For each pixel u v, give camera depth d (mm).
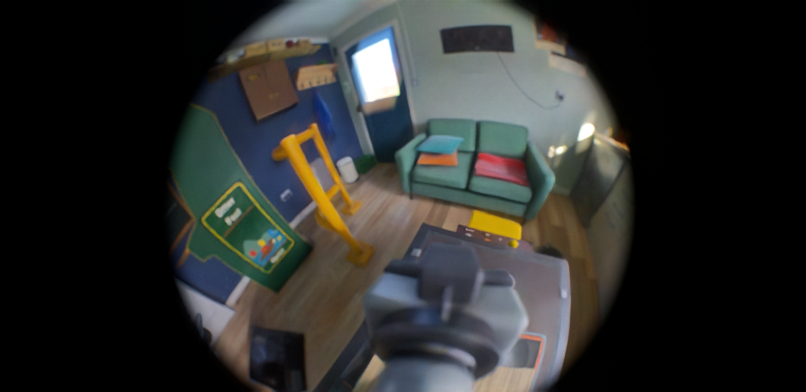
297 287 1050
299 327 766
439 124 1322
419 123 1689
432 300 66
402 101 1561
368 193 1910
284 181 1471
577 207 871
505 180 922
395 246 1236
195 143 286
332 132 1822
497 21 430
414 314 51
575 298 455
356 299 936
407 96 1475
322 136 1772
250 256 778
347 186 2178
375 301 68
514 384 107
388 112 1776
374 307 66
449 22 632
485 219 715
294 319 816
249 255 770
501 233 628
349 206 1687
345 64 1383
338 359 242
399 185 1901
